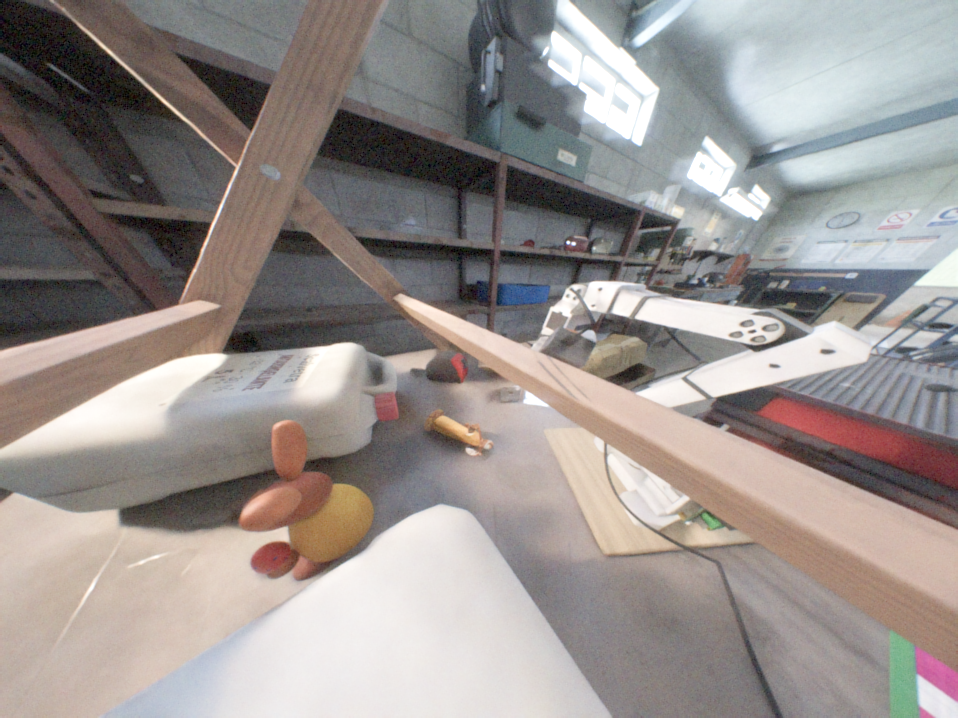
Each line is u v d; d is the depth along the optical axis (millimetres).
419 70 895
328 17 232
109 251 539
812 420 311
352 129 718
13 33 442
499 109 816
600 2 1075
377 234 797
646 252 2172
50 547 177
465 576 92
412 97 927
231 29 663
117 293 588
